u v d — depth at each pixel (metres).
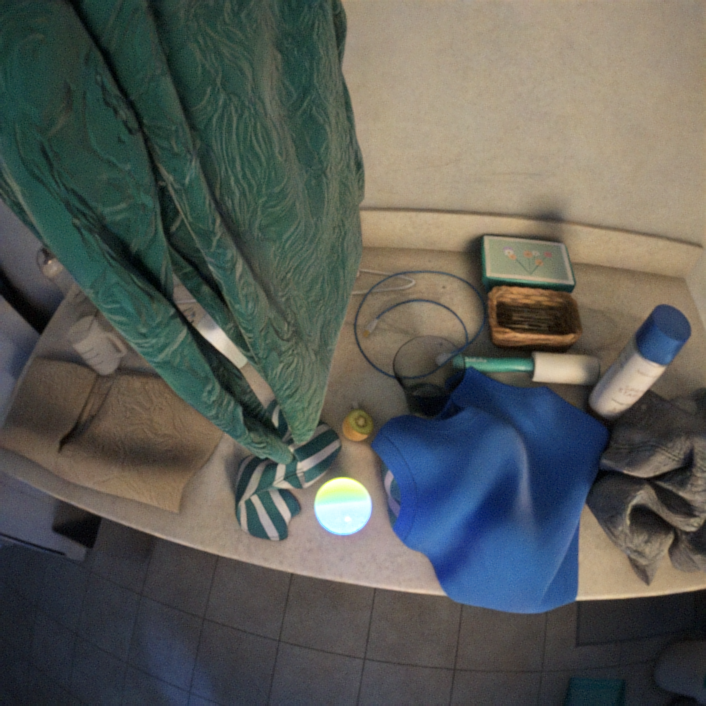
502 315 0.638
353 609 1.185
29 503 1.031
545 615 1.100
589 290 0.663
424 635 1.117
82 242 0.119
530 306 0.627
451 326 0.645
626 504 0.379
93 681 1.014
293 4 0.274
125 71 0.122
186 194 0.182
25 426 0.571
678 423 0.429
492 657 1.050
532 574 0.390
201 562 1.300
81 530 1.208
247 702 1.015
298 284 0.422
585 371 0.530
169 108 0.149
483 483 0.441
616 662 0.960
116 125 0.122
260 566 1.285
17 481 0.987
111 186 0.130
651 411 0.478
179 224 0.216
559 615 1.092
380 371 0.607
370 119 0.548
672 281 0.661
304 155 0.370
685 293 0.642
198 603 1.215
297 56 0.308
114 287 0.140
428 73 0.470
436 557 0.449
